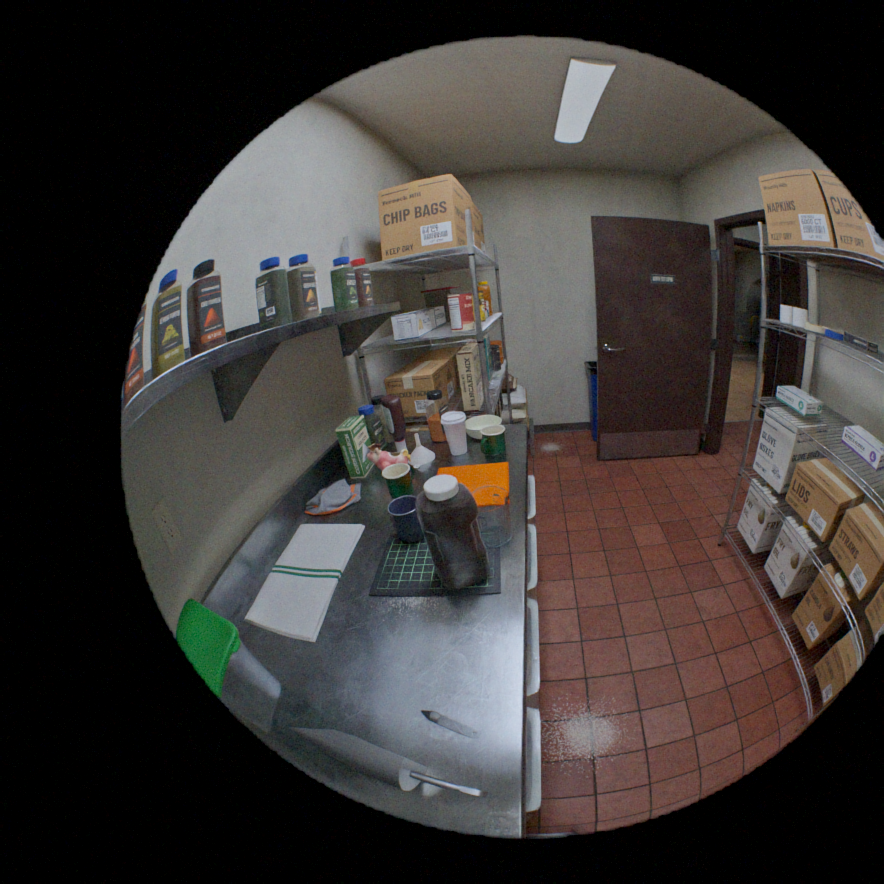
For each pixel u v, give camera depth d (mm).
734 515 2065
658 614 1469
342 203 1146
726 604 1429
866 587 608
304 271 737
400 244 1294
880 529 673
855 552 744
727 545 1822
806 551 1001
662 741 835
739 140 1180
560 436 3471
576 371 3289
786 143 733
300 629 528
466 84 896
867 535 689
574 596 1654
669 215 2584
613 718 996
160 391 249
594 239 2162
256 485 773
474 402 1567
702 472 2615
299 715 333
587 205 2591
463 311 1392
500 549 786
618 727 950
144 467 323
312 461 1083
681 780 592
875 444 748
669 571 1723
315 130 693
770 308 2983
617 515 2245
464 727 383
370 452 1094
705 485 2441
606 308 2384
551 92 1053
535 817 532
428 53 438
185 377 311
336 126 830
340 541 811
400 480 978
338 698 402
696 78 508
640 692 1092
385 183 1556
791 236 896
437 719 393
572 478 2729
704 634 1297
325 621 569
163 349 288
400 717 391
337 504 963
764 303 1217
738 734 721
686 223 2039
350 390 1392
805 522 1142
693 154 1726
